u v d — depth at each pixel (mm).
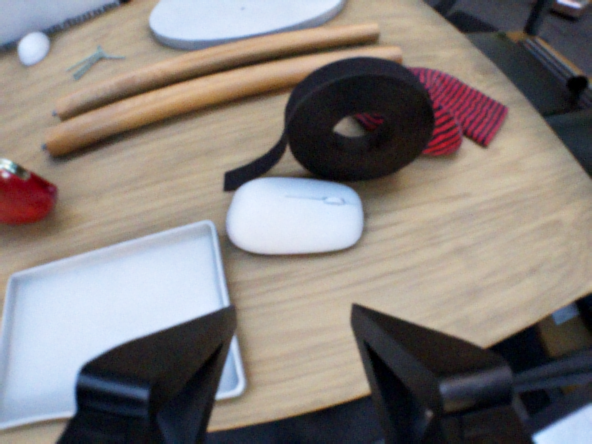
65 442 55
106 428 60
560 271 229
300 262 258
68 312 245
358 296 240
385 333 99
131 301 248
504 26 1555
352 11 454
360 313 126
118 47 471
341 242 249
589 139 758
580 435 201
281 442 697
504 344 755
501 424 58
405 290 239
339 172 282
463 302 229
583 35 1489
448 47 394
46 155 354
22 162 355
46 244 286
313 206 245
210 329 108
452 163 294
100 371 67
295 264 257
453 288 235
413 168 294
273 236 244
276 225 242
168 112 341
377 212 274
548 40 1476
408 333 97
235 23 424
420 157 300
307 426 714
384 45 399
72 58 482
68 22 571
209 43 413
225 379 214
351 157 266
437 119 275
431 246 254
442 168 292
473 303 227
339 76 203
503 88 347
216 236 258
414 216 269
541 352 555
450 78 343
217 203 292
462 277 239
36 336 234
